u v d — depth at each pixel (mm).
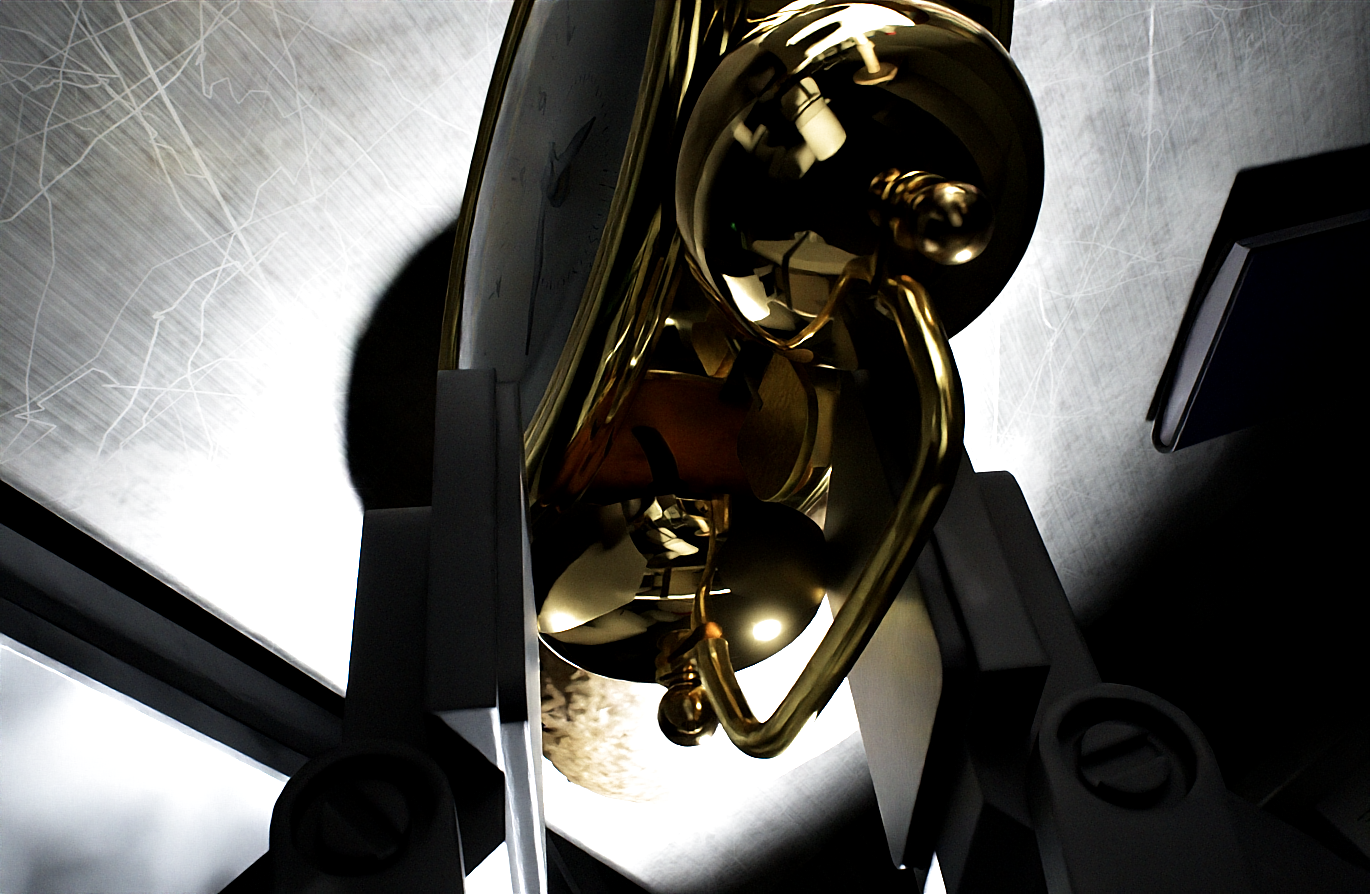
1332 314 388
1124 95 311
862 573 103
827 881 1283
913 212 100
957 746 103
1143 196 335
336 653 290
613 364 125
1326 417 451
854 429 123
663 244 118
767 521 129
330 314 241
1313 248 362
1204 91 324
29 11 189
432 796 92
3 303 211
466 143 235
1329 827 825
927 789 108
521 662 98
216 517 254
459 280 177
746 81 104
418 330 252
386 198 233
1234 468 440
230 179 218
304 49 211
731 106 104
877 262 106
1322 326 389
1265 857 94
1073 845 88
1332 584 1211
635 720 271
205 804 327
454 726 94
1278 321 376
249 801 334
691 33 113
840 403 129
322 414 253
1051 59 292
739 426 135
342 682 296
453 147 234
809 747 307
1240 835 89
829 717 301
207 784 323
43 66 194
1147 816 90
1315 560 1221
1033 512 395
